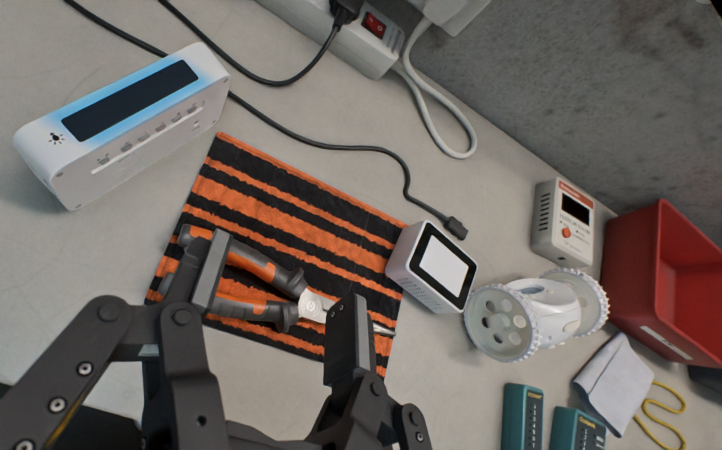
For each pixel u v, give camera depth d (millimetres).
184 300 113
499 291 381
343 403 133
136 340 98
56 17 312
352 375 134
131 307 103
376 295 385
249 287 333
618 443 504
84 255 288
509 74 452
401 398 379
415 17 425
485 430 416
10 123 285
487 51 435
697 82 390
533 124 508
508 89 471
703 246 572
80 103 233
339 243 379
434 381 400
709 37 346
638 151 493
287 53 402
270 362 332
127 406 281
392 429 129
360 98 431
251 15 392
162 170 325
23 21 301
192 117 300
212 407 89
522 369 456
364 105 432
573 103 460
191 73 267
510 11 388
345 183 400
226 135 350
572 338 506
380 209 413
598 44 390
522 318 384
